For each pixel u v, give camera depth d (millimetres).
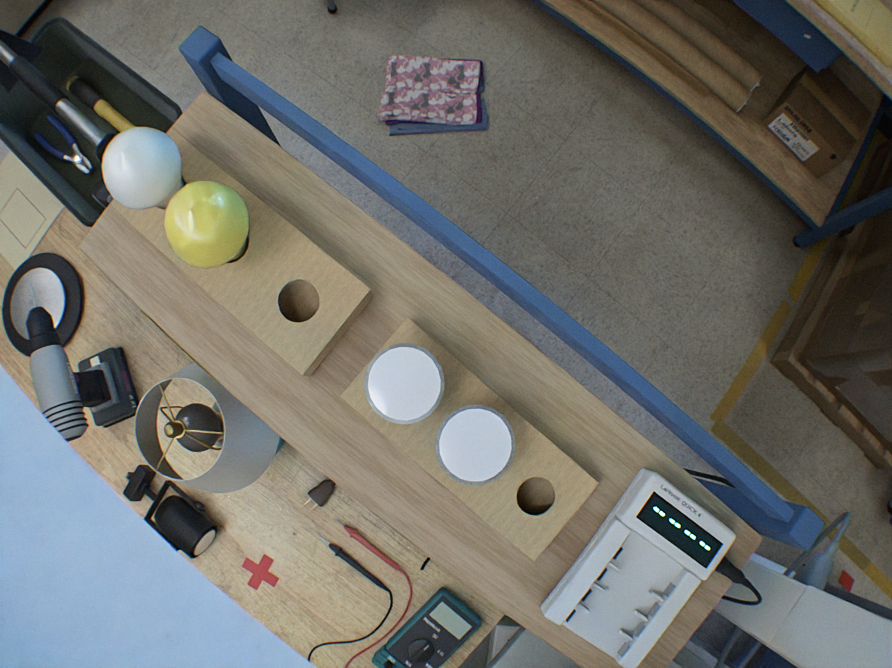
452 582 942
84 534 199
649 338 1882
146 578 201
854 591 1802
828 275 1887
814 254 1909
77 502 204
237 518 949
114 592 193
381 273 477
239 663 197
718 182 1929
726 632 1795
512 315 1887
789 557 1817
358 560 944
